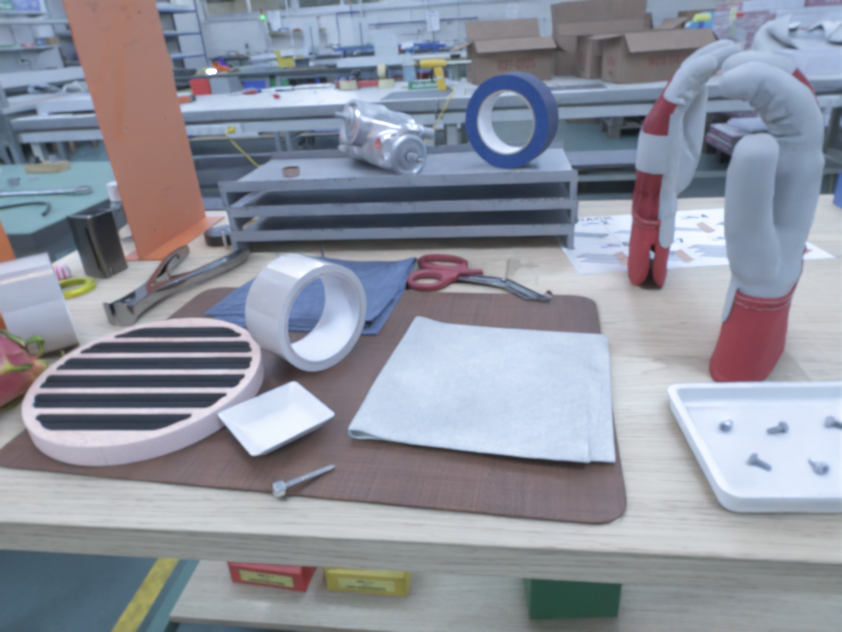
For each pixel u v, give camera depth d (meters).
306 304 0.624
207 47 10.974
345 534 0.344
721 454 0.380
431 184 0.726
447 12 10.251
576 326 0.553
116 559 1.323
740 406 0.425
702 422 0.411
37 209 1.103
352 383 0.486
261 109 3.048
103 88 0.729
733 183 0.371
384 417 0.427
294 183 0.746
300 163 0.895
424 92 3.228
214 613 0.973
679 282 0.634
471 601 0.964
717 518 0.338
